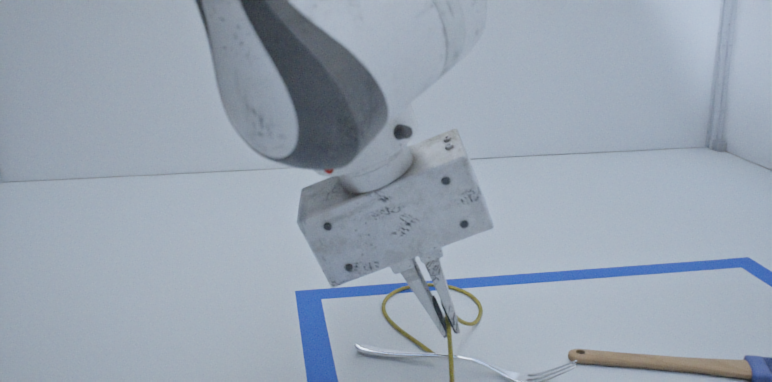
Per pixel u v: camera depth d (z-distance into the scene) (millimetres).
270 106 390
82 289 848
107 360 697
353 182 568
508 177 1261
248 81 392
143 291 841
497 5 1310
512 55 1338
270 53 381
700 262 906
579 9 1335
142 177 1279
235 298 821
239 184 1235
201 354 706
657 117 1415
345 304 805
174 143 1285
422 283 626
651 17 1360
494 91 1350
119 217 1082
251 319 773
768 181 1226
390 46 409
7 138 1240
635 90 1393
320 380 660
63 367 686
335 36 390
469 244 969
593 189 1193
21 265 916
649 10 1356
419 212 575
